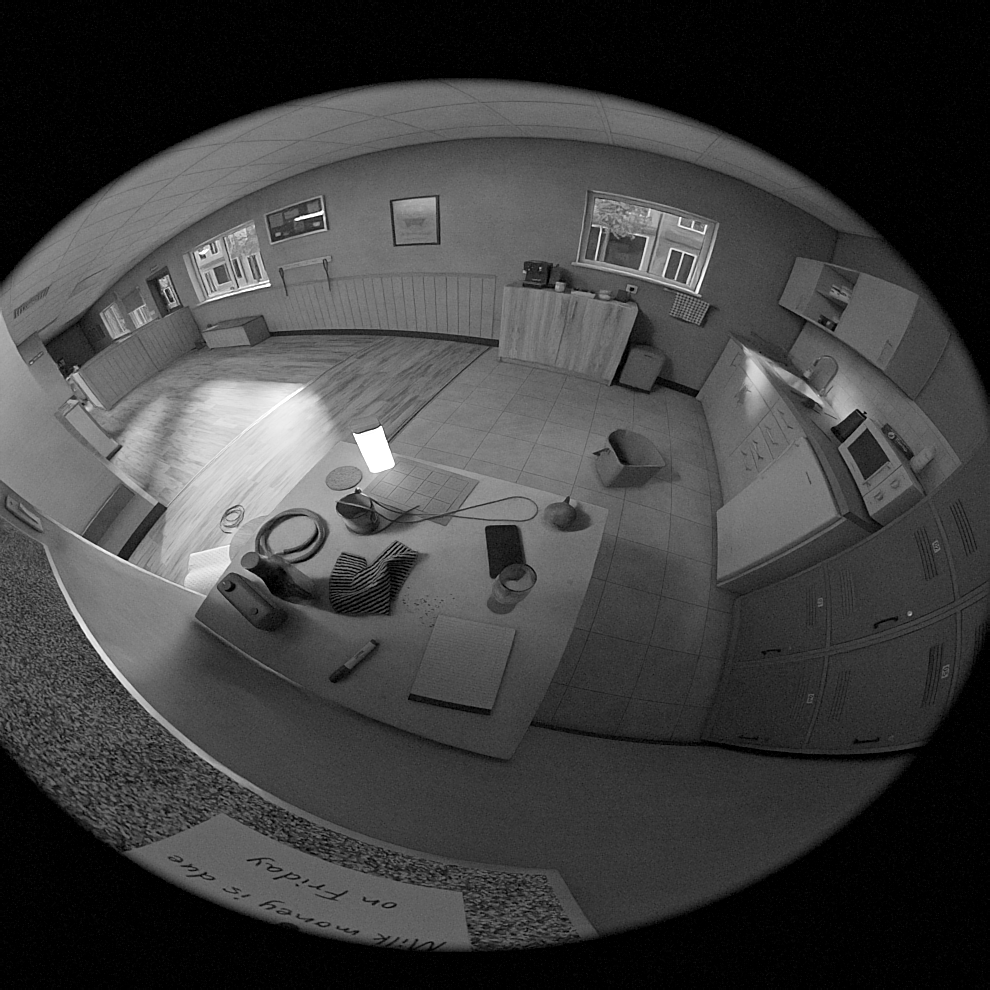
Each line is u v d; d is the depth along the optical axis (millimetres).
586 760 521
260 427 2091
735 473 1523
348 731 376
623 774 411
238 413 2237
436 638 579
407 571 667
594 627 1266
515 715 488
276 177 844
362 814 147
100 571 389
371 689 516
